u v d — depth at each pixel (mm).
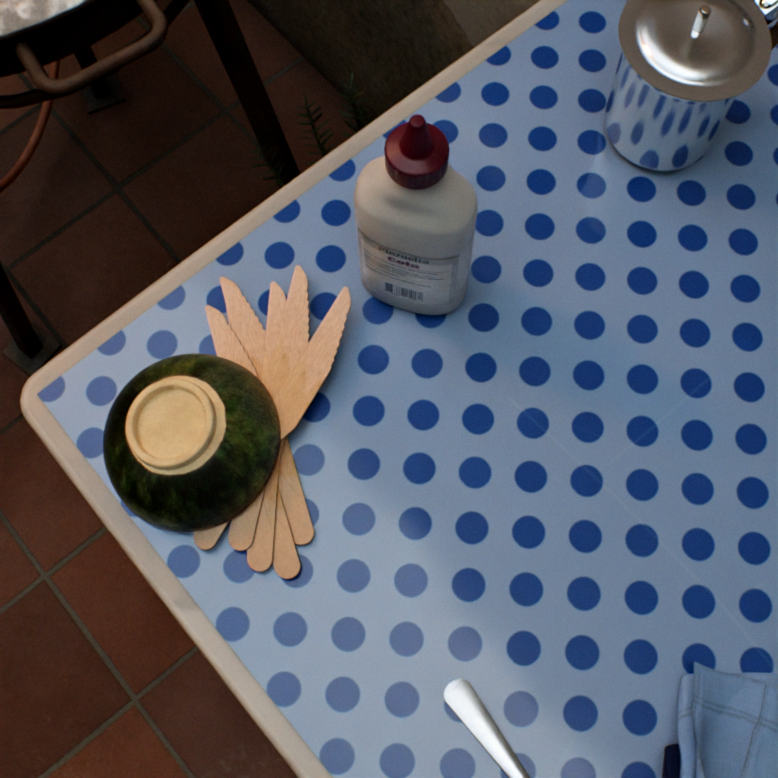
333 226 611
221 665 530
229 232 612
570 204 614
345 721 519
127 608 1291
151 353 586
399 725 518
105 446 544
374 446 566
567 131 631
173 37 1579
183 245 1458
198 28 1583
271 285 589
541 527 550
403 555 546
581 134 630
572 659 527
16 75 1561
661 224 609
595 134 630
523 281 597
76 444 569
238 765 1227
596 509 553
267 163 1129
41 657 1272
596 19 659
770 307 590
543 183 619
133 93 1546
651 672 524
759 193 615
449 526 551
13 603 1295
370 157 626
